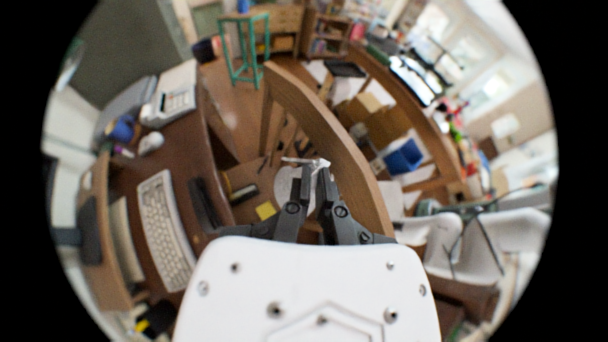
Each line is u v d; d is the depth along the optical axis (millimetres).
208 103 622
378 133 1245
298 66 1717
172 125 328
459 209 632
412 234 277
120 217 175
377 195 180
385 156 1307
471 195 982
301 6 1018
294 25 1225
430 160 950
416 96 535
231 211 293
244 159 1081
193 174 293
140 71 293
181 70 412
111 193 191
